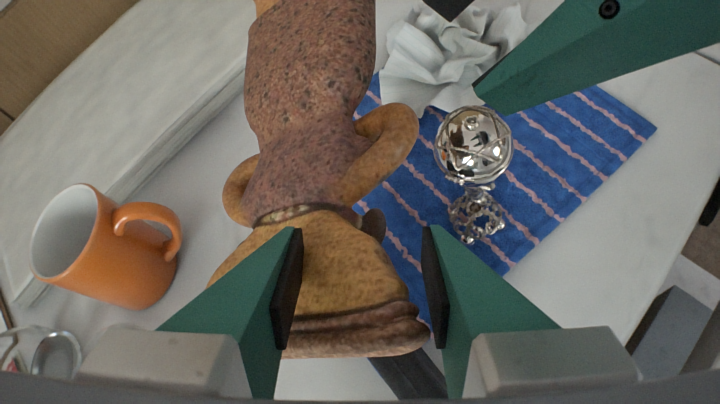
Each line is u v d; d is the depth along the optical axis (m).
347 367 0.270
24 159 0.444
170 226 0.292
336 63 0.128
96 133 0.418
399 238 0.299
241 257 0.122
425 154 0.325
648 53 0.070
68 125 0.444
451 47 0.342
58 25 0.555
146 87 0.429
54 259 0.287
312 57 0.132
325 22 0.136
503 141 0.189
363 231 0.117
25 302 0.353
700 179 0.262
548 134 0.306
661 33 0.064
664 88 0.302
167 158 0.401
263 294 0.075
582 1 0.066
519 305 0.069
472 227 0.274
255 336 0.069
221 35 0.435
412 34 0.323
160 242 0.326
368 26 0.138
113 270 0.275
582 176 0.284
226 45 0.423
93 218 0.318
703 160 0.268
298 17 0.146
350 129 0.126
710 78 0.295
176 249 0.321
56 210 0.290
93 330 0.335
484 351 0.053
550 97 0.085
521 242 0.274
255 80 0.146
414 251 0.292
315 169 0.119
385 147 0.112
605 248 0.261
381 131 0.127
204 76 0.408
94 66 0.492
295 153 0.126
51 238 0.289
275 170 0.128
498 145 0.187
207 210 0.361
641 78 0.312
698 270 0.744
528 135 0.310
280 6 0.157
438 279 0.086
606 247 0.261
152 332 0.055
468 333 0.063
